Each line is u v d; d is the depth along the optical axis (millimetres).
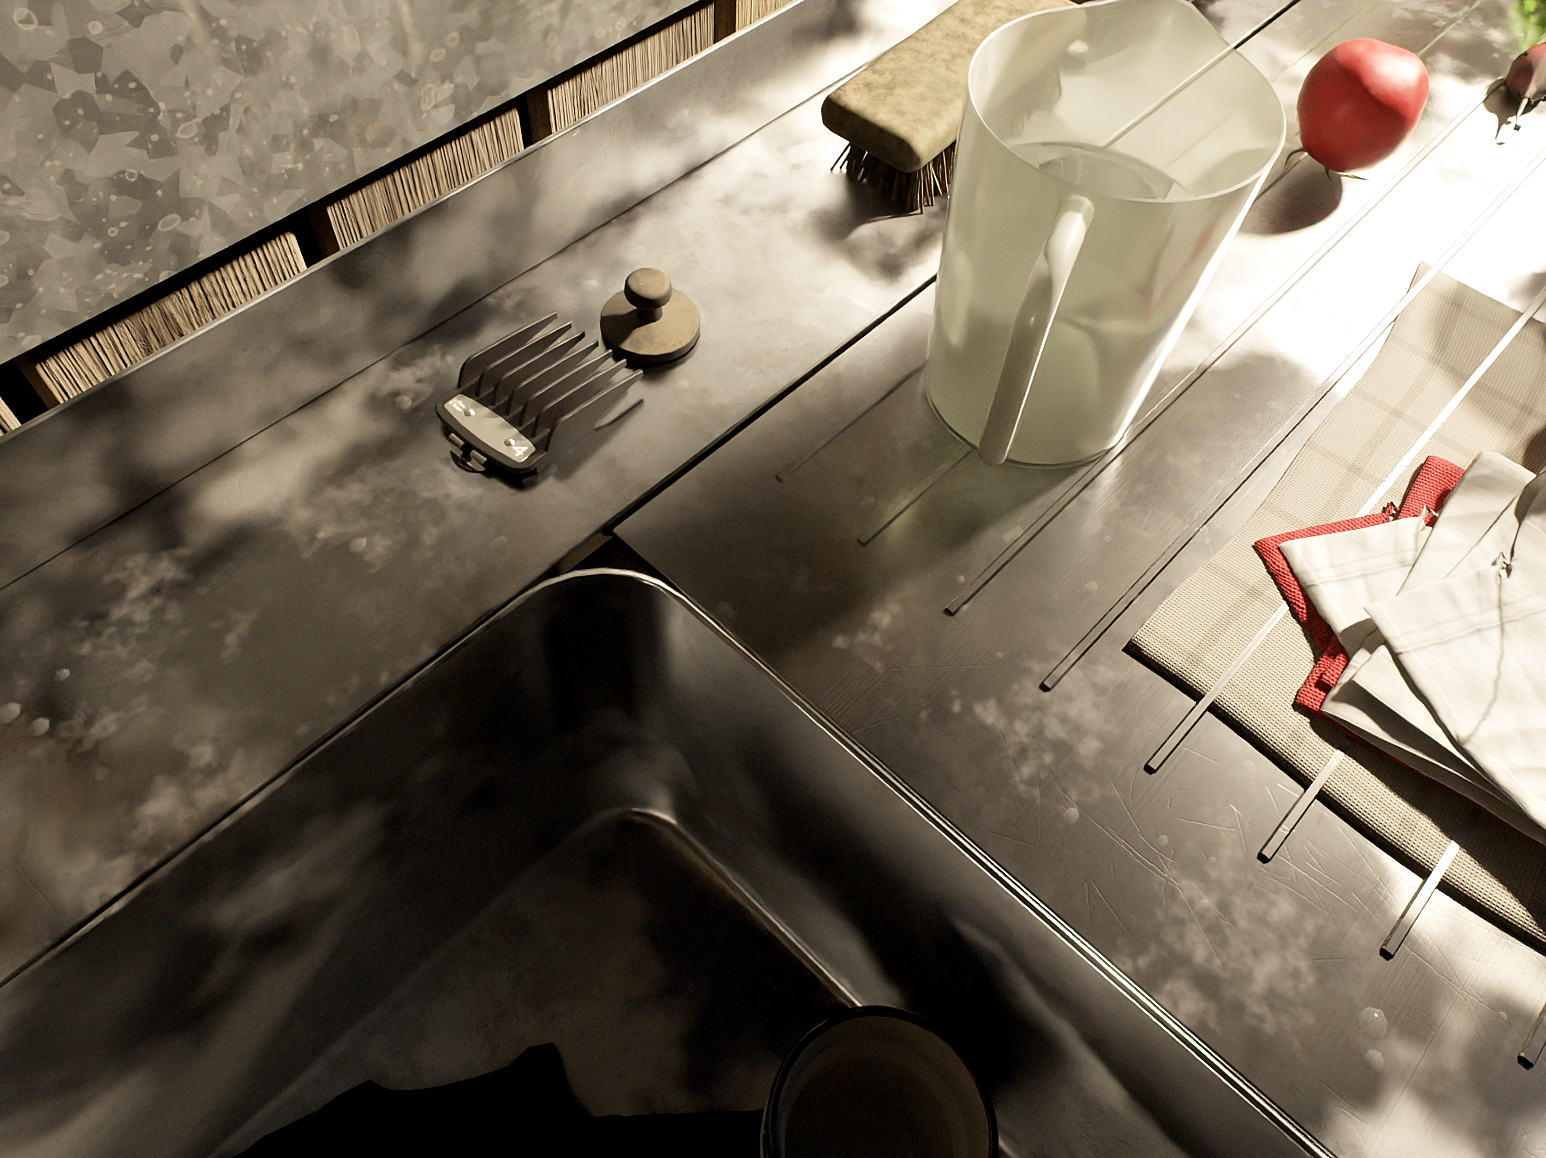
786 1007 558
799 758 454
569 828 596
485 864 549
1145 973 383
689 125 572
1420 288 574
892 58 584
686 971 565
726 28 620
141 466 451
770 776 484
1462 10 716
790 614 453
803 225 577
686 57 601
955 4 615
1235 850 408
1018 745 426
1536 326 563
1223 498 494
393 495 472
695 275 554
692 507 479
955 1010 484
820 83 633
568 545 463
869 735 425
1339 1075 368
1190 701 440
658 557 464
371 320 494
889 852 443
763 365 524
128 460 445
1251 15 703
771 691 437
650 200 582
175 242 441
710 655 458
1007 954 421
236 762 405
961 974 459
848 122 562
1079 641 452
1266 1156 372
